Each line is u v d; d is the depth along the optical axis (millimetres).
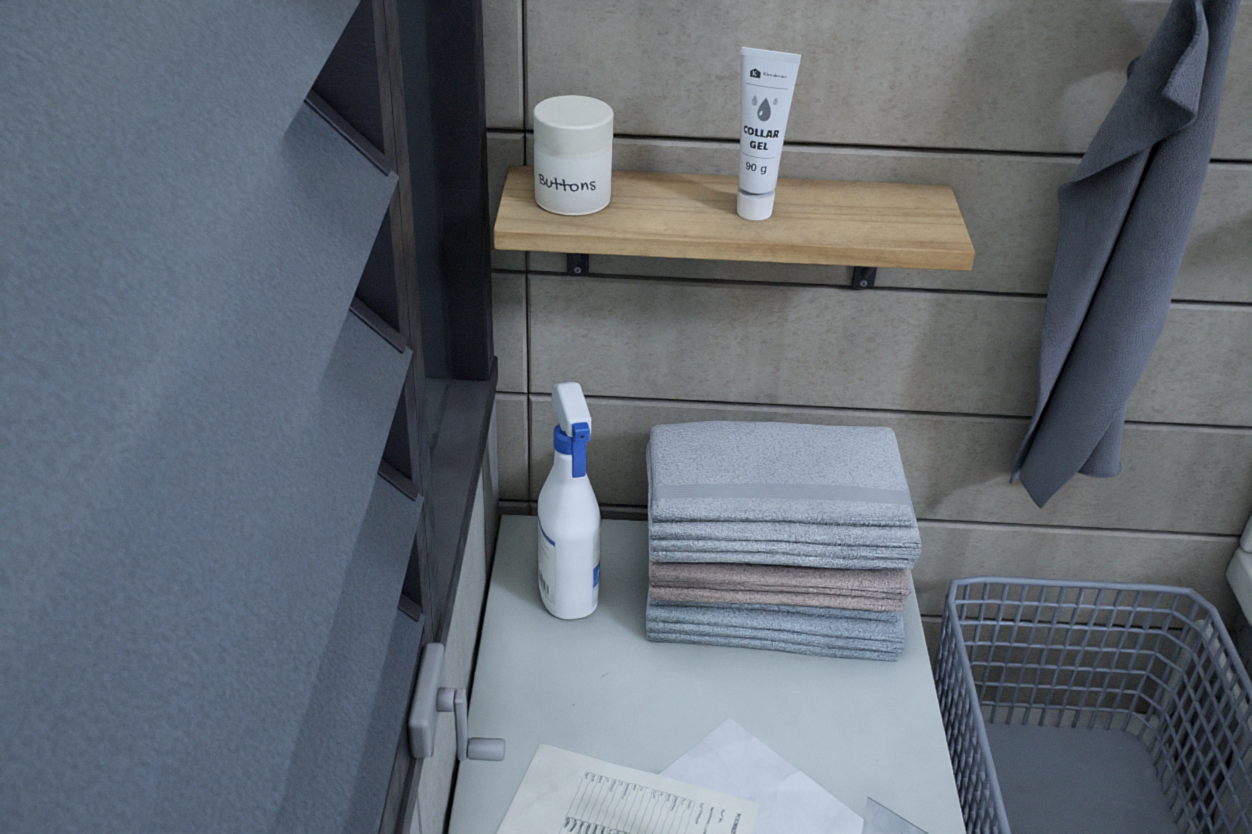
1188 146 1102
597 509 1282
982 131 1199
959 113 1189
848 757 1207
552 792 1163
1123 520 1473
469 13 1097
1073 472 1324
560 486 1254
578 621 1333
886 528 1229
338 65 714
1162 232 1147
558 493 1257
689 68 1172
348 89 722
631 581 1383
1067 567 1517
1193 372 1350
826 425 1335
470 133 1161
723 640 1306
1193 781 1419
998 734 1549
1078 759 1524
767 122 1108
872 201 1196
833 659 1304
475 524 1271
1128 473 1432
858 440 1304
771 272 1295
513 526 1447
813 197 1199
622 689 1262
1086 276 1198
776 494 1237
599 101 1147
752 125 1113
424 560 961
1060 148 1207
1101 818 1459
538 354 1363
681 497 1233
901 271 1289
